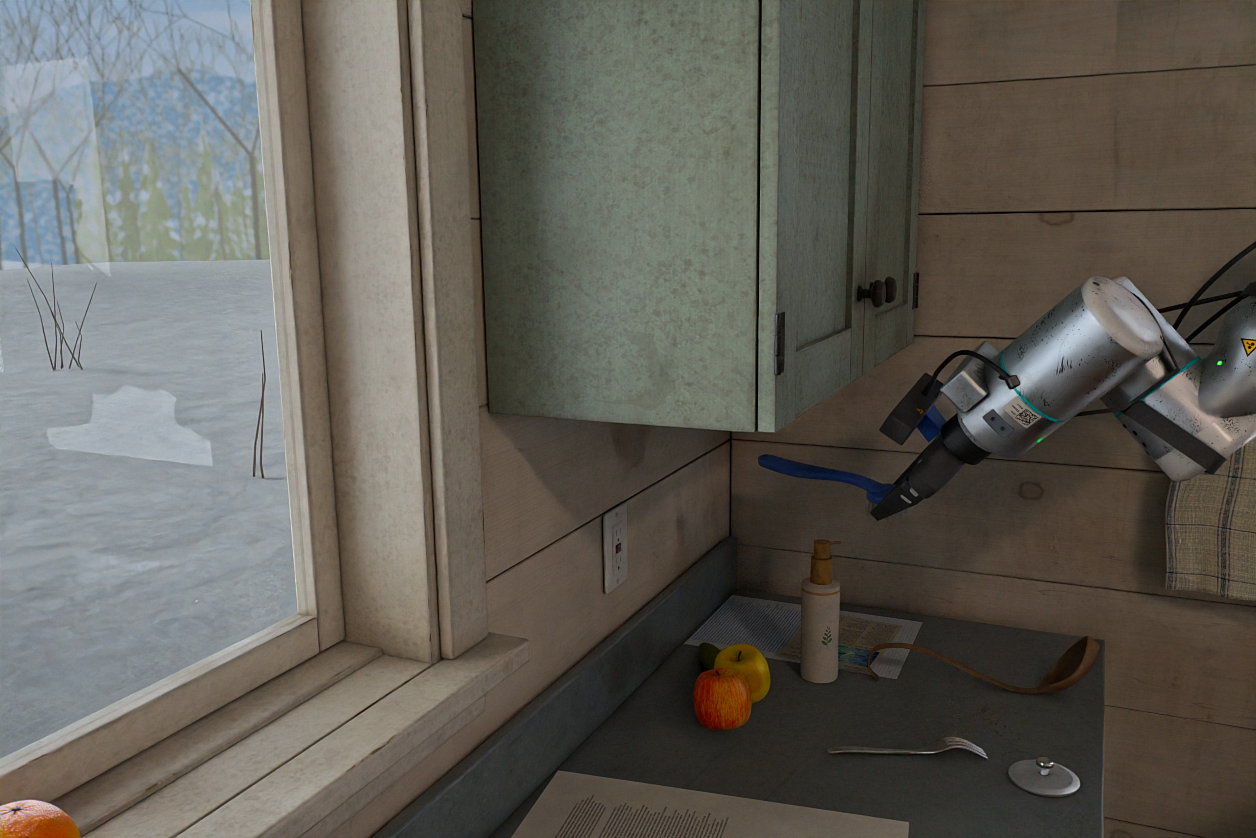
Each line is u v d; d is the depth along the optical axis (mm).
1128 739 1675
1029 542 1685
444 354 1006
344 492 1060
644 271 1009
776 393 978
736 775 1258
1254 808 1614
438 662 1053
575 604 1345
